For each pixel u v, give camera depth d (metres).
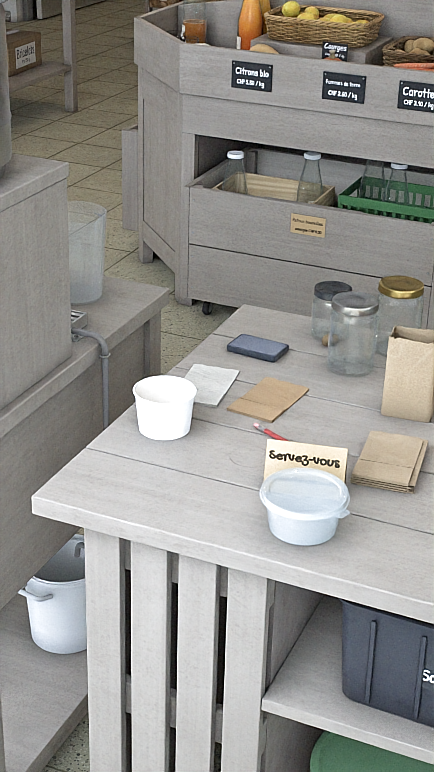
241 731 1.641
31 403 1.787
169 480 1.618
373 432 1.720
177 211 3.993
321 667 1.664
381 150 3.610
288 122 3.691
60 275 1.819
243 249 3.801
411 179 4.015
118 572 1.614
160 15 4.221
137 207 4.470
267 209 3.713
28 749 2.101
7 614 2.432
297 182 3.963
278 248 3.751
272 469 1.595
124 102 6.577
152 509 1.554
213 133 3.805
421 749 1.531
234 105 3.739
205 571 1.553
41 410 1.868
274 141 3.734
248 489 1.604
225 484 1.613
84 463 1.652
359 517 1.551
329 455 1.578
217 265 3.861
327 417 1.791
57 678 2.266
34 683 2.252
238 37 4.084
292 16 4.003
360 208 3.957
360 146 3.631
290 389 1.864
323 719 1.576
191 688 1.646
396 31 4.059
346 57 3.807
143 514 1.543
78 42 7.974
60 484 1.602
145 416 1.705
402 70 3.477
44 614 2.287
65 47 6.215
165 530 1.512
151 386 1.757
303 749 1.895
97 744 1.766
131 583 1.612
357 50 3.851
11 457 1.812
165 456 1.675
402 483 1.598
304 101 3.631
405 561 1.467
